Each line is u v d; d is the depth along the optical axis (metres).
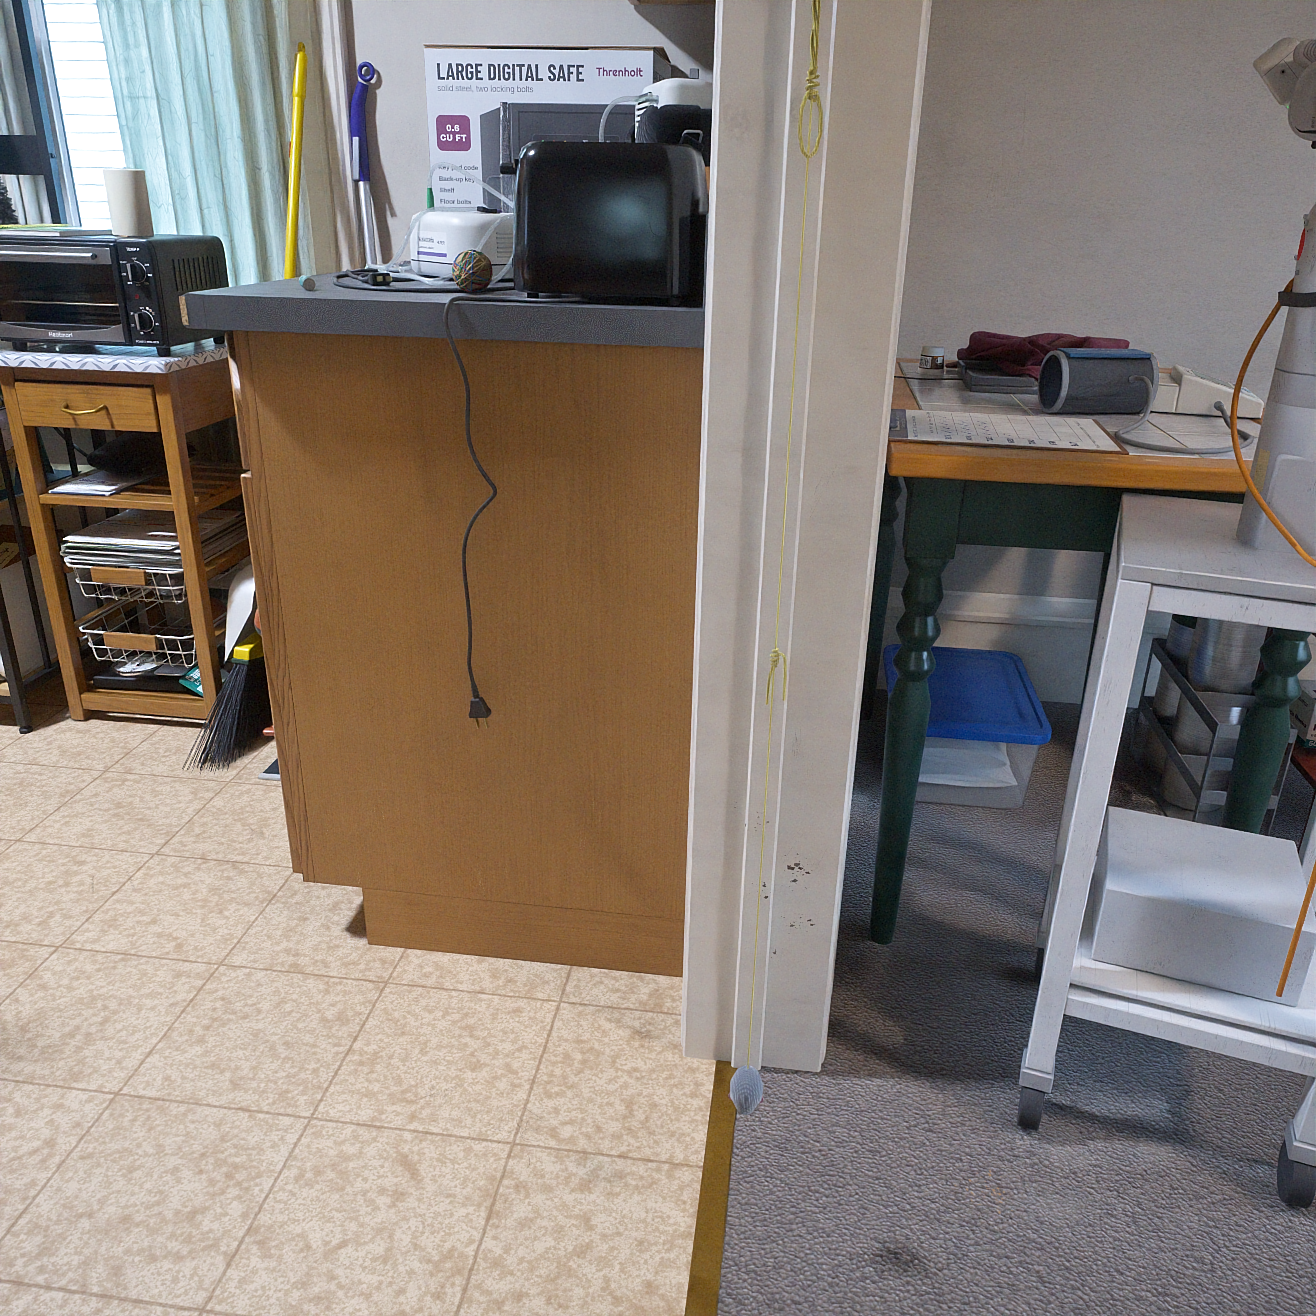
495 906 1.554
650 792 1.448
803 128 0.972
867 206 1.000
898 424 1.458
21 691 2.184
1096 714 1.102
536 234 1.203
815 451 1.092
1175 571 1.027
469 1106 1.329
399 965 1.570
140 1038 1.424
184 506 2.044
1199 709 1.876
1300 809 2.035
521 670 1.404
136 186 1.959
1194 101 1.997
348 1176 1.231
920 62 0.965
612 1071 1.388
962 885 1.784
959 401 1.666
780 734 1.204
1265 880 1.245
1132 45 1.977
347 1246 1.149
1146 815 1.374
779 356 1.050
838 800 1.240
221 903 1.698
